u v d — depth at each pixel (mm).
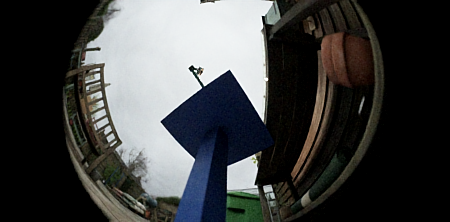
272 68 496
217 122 564
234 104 532
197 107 540
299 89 524
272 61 484
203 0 1485
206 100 527
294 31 419
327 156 414
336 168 149
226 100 526
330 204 177
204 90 512
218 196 221
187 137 600
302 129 607
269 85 524
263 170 727
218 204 196
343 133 320
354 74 92
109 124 714
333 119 420
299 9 159
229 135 588
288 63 483
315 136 585
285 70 496
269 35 436
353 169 50
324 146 472
